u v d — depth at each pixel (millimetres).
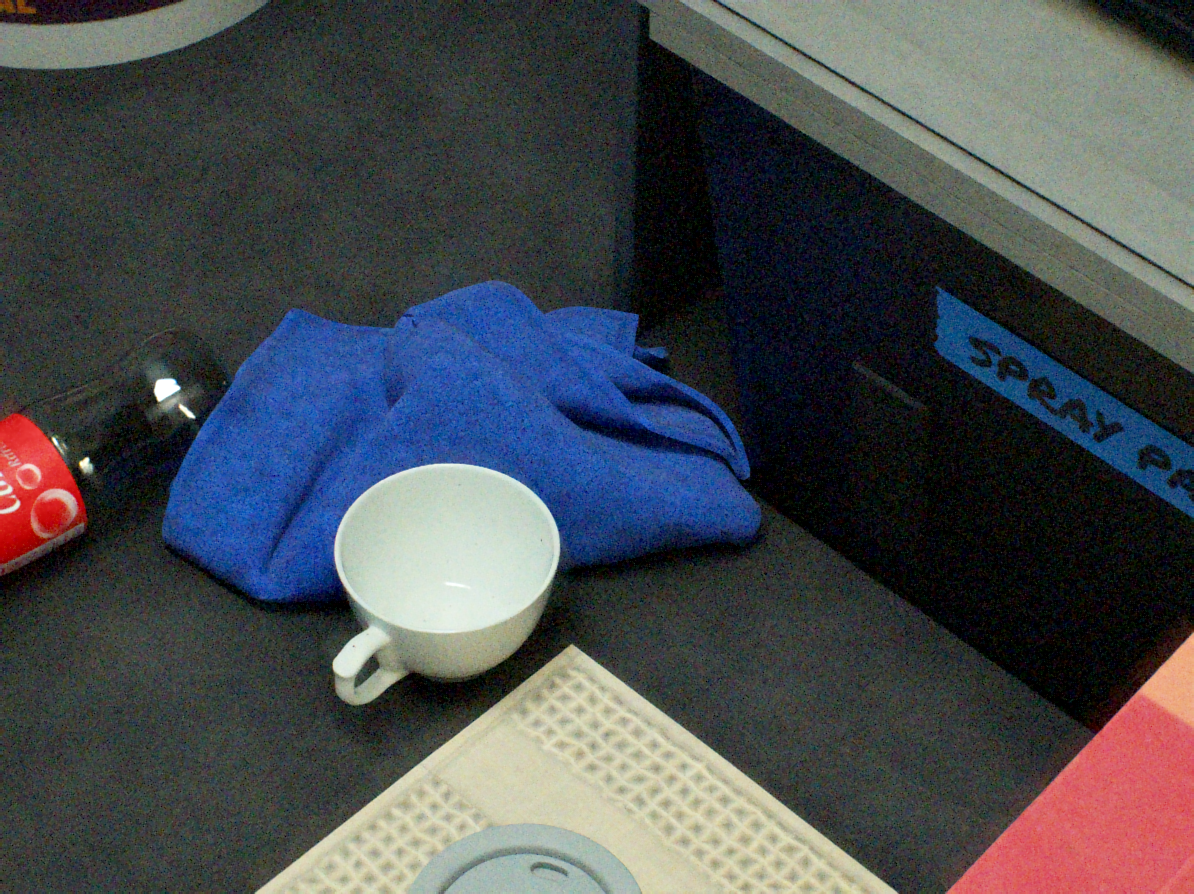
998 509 1140
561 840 1014
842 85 1033
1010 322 1056
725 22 1056
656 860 1147
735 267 1172
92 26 1454
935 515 1178
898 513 1193
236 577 1228
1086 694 1178
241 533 1230
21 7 1440
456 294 1292
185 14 1470
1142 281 968
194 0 1468
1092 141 1015
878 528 1213
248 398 1260
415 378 1234
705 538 1242
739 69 1061
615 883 1002
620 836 1154
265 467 1244
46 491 1215
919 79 1028
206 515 1235
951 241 1051
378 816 1159
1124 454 1053
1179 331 968
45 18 1446
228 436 1248
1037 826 654
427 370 1204
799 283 1144
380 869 1142
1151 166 1006
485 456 1210
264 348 1302
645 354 1312
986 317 1063
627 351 1303
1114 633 1134
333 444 1268
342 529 1184
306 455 1255
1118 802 659
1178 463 1032
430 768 1175
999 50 1048
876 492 1196
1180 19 1057
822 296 1137
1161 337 976
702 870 1144
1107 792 661
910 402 1135
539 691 1203
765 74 1052
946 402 1120
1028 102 1028
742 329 1199
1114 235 978
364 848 1148
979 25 1057
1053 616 1159
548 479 1212
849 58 1036
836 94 1030
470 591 1229
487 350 1227
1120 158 1009
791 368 1189
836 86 1033
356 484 1215
